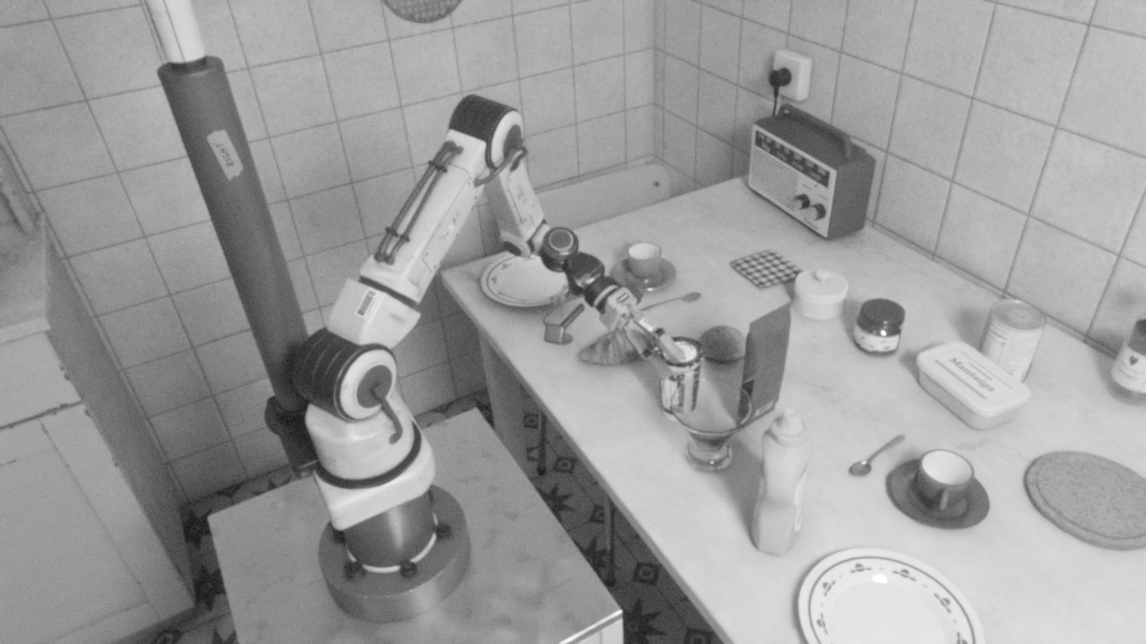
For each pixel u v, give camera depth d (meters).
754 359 1.047
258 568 0.961
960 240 1.438
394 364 0.790
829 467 1.075
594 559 1.893
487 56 1.891
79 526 1.526
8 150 1.524
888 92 1.473
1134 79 1.100
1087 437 1.095
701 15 1.881
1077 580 0.918
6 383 1.324
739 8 1.757
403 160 1.919
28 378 1.337
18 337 1.285
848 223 1.519
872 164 1.464
